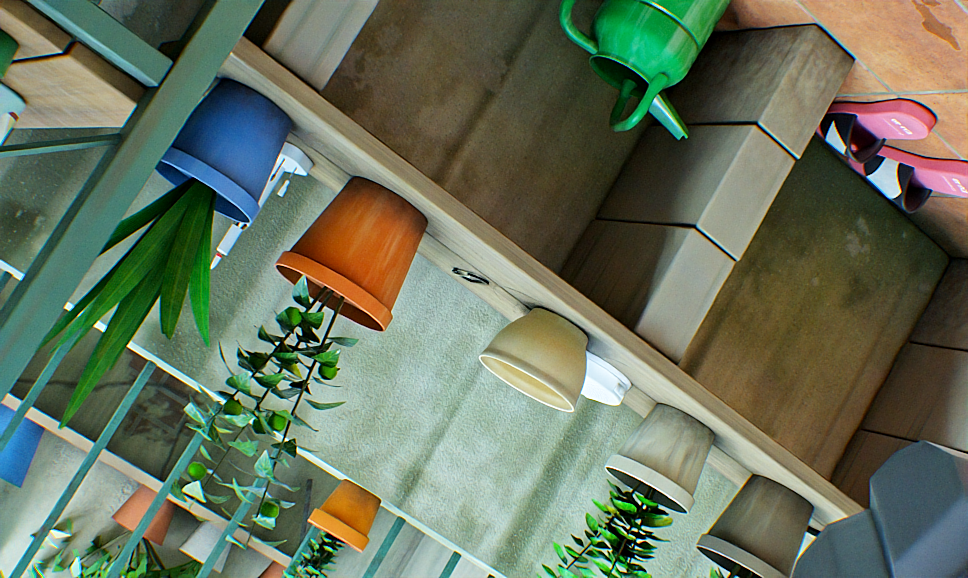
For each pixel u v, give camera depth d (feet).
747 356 9.570
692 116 8.760
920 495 0.303
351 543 8.461
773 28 8.638
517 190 8.732
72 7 5.095
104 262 7.704
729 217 8.203
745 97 8.464
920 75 8.285
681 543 9.464
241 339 8.063
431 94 8.437
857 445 9.870
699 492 9.493
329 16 7.082
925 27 7.826
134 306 6.999
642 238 8.405
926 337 9.981
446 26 8.443
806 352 9.778
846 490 9.730
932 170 9.018
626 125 8.124
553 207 8.849
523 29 8.661
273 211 8.082
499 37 8.597
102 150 7.652
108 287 6.939
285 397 7.458
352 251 7.391
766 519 8.754
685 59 8.090
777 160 8.314
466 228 7.452
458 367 8.658
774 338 9.653
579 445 9.068
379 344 8.425
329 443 8.341
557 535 9.052
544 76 8.748
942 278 10.168
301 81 7.007
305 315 7.417
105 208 5.190
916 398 9.737
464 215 7.440
